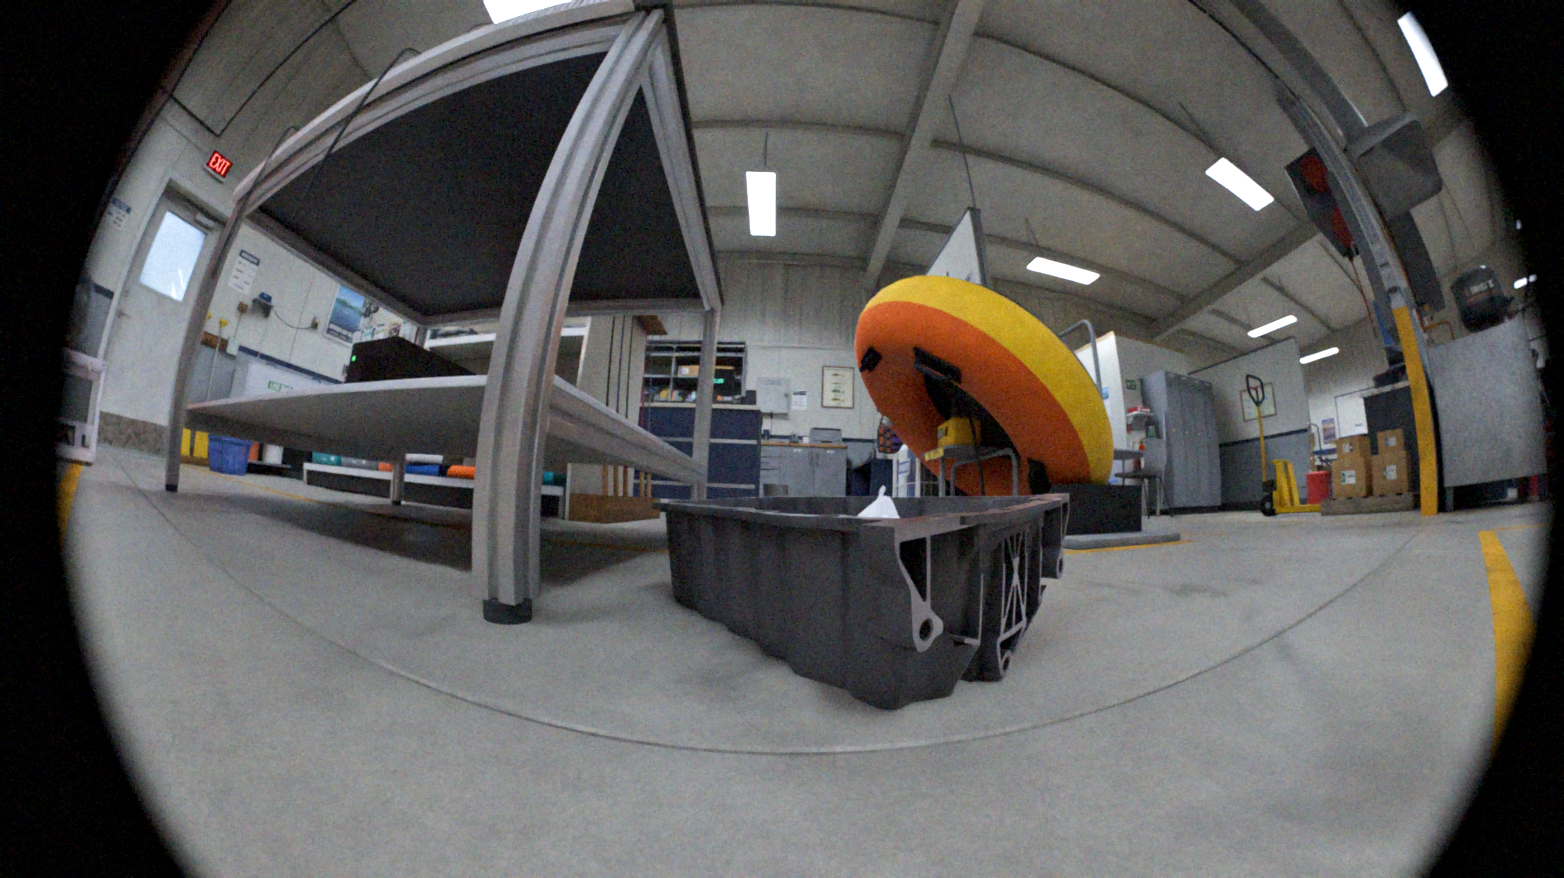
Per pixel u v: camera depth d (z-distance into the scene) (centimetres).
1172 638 26.7
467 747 12.1
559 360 204.6
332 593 22.5
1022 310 118.5
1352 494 119.8
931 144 389.5
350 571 30.4
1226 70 156.2
